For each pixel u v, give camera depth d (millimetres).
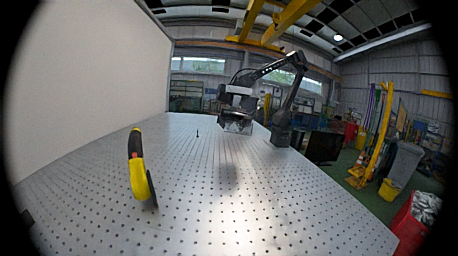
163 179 291
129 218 146
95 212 116
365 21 2175
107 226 107
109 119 495
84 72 267
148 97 929
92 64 300
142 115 868
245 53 6149
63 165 160
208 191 279
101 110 425
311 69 6627
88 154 275
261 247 140
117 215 139
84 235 61
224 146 580
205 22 5779
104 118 454
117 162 301
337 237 121
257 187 310
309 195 267
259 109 4762
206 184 305
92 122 368
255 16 3198
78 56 207
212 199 254
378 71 3712
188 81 6226
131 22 445
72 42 149
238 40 5541
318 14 3519
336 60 6379
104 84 415
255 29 6130
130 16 409
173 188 266
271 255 123
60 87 162
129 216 154
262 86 7234
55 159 150
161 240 130
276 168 417
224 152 519
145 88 855
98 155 295
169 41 1075
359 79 5501
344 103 7271
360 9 1722
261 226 186
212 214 211
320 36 5134
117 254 71
